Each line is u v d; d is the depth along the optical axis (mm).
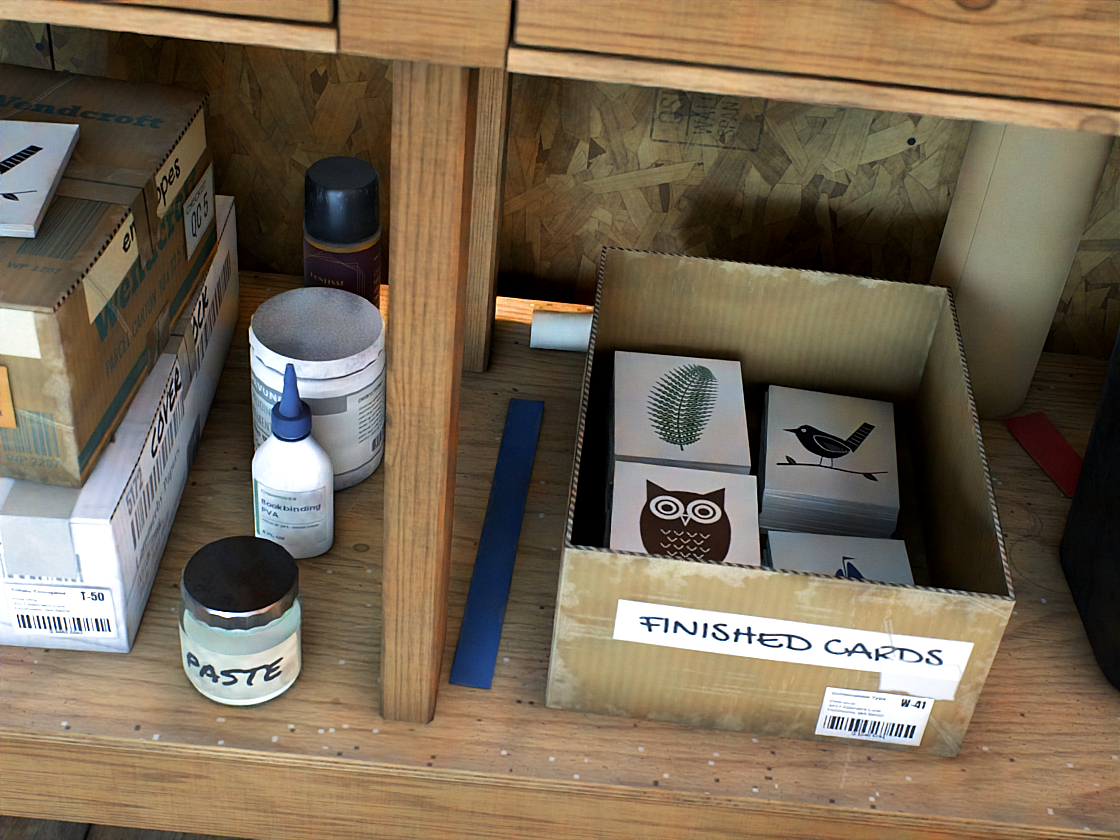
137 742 1040
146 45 1426
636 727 1088
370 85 1441
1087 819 1060
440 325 863
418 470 930
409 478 934
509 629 1151
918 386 1352
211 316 1287
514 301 1496
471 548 1217
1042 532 1296
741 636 1031
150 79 1447
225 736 1048
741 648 1038
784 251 1531
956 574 1146
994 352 1367
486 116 1242
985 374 1383
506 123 1278
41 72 1192
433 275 842
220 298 1321
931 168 1467
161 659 1097
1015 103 723
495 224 1306
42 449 1019
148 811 1087
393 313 860
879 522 1229
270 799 1072
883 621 1012
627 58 721
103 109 1155
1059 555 1275
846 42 708
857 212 1500
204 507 1226
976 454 1127
